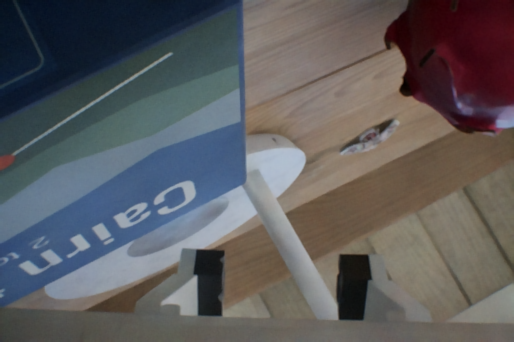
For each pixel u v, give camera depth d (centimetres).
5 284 37.4
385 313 27.7
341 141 66.3
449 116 42.5
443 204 126.7
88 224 35.7
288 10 39.6
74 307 71.8
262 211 53.8
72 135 26.8
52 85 23.5
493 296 122.2
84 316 24.9
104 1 24.2
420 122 74.0
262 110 50.5
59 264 38.8
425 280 122.5
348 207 122.3
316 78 50.2
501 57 37.7
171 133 31.0
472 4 37.9
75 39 23.9
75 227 35.1
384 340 24.3
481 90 38.9
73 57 23.7
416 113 70.3
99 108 26.0
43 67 23.6
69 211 33.0
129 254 57.5
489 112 40.0
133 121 28.2
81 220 34.7
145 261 61.5
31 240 33.8
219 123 32.6
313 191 77.4
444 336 24.4
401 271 122.5
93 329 24.4
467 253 124.6
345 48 48.0
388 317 26.4
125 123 28.0
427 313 26.6
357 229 121.4
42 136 25.7
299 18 41.1
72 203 32.4
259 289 117.1
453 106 41.1
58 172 28.9
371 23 46.5
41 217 32.0
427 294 121.9
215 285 28.5
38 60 23.7
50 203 31.2
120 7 24.1
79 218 34.4
